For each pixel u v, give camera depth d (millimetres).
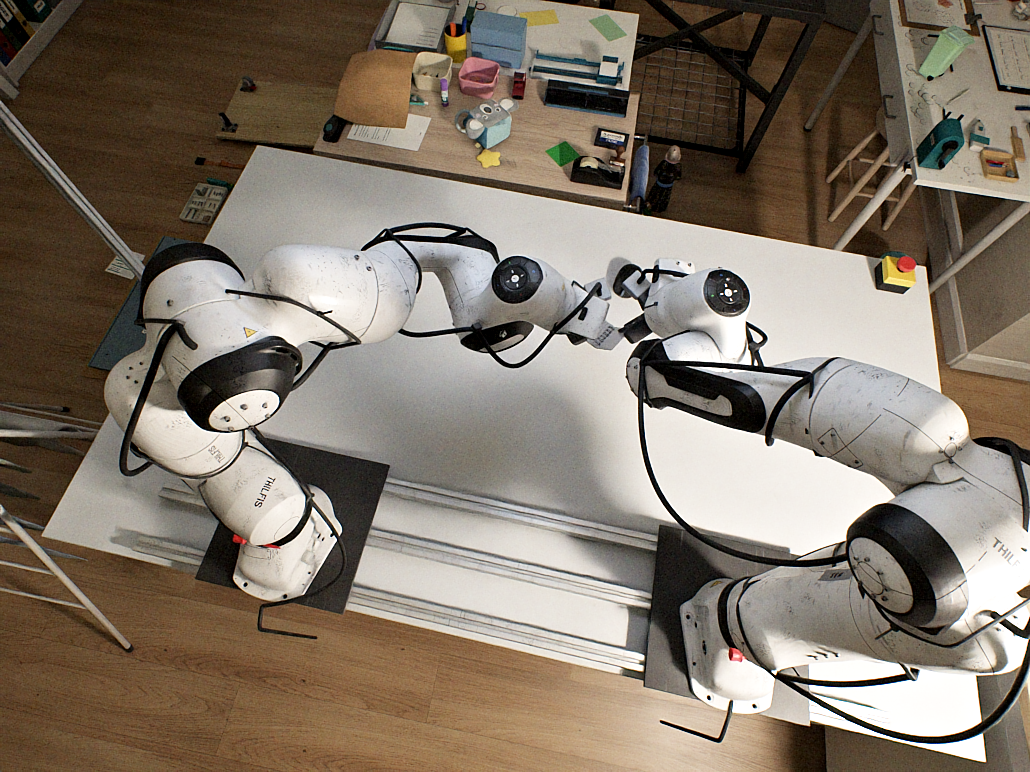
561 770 1729
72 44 3063
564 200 1745
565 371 1395
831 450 622
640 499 1265
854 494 1281
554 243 1559
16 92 2884
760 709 1058
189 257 631
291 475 892
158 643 1850
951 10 2154
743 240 1579
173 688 1797
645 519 1246
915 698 1111
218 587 1926
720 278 825
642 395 808
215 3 3237
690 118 2933
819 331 1460
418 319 1447
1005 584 501
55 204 2601
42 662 1820
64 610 1885
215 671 1820
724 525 1245
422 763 1729
